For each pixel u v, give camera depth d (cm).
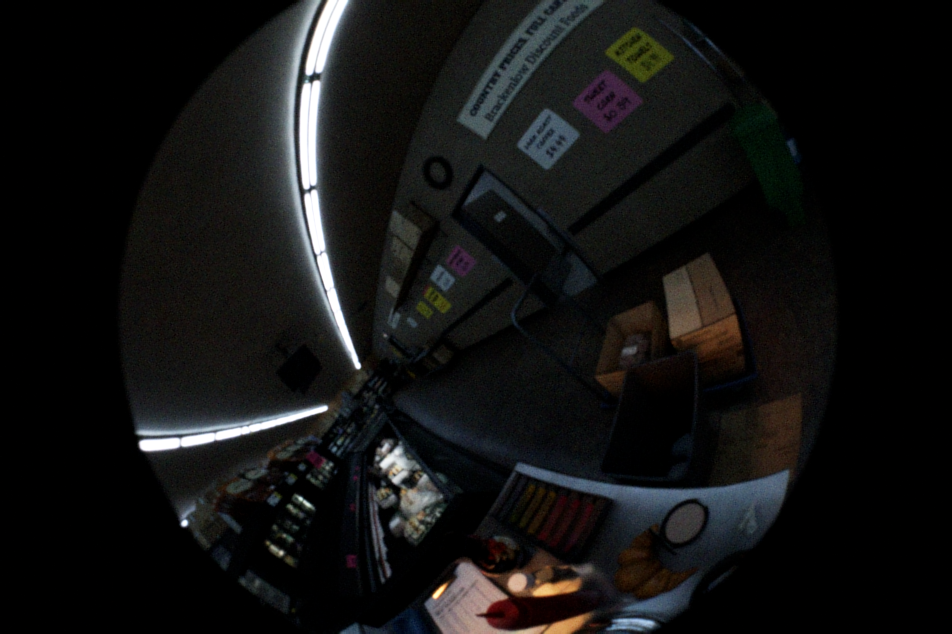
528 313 376.7
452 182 267.6
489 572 17.8
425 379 827.7
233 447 238.2
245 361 219.7
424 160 258.8
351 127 146.2
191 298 81.6
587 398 154.6
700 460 39.9
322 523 68.9
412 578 30.1
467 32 97.5
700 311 56.9
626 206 178.5
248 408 276.4
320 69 57.6
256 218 125.5
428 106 192.1
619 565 12.6
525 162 203.6
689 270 72.2
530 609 7.3
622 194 171.0
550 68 110.6
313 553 40.7
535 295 339.0
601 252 231.9
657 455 64.3
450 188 276.4
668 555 8.3
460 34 101.1
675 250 161.8
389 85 128.7
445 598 20.6
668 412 69.7
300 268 249.4
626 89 92.7
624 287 210.2
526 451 163.1
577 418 147.8
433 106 190.3
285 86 51.0
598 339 194.6
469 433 262.1
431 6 47.7
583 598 8.9
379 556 60.9
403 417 331.4
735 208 92.7
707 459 48.2
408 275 440.3
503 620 6.3
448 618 14.0
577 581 14.1
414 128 224.0
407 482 127.6
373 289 627.7
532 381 241.1
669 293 78.3
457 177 258.3
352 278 441.6
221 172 57.7
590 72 96.9
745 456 28.9
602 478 92.8
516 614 6.7
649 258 197.3
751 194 70.0
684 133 89.3
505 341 415.2
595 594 9.5
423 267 442.5
